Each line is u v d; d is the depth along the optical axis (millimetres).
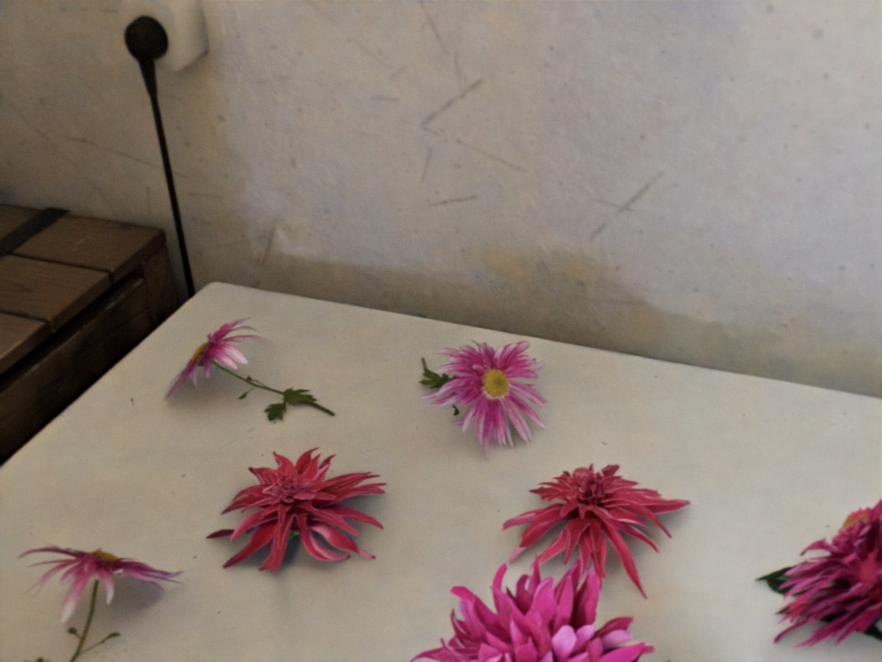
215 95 1204
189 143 1250
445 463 932
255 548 845
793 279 1054
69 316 1172
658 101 1019
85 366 1220
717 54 977
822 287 1047
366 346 1079
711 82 991
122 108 1262
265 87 1174
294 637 789
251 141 1216
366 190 1190
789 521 852
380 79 1117
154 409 1018
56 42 1251
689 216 1063
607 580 815
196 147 1249
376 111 1137
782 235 1036
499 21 1039
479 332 1087
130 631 803
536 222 1130
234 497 905
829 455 911
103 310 1234
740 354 1115
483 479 913
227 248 1305
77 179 1342
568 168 1086
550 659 648
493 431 962
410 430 970
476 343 968
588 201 1096
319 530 849
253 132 1209
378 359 1060
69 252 1259
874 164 972
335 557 829
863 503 863
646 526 812
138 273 1286
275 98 1176
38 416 1167
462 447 947
